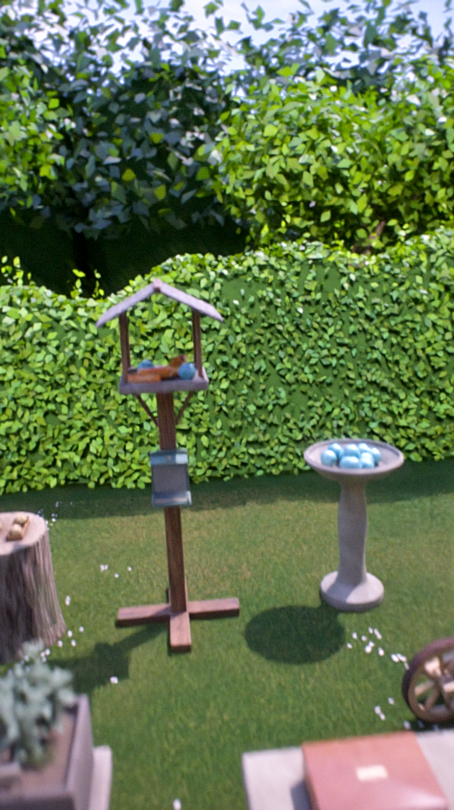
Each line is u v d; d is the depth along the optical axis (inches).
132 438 191.68
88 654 118.49
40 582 120.07
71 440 193.51
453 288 188.92
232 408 197.18
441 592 133.41
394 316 194.20
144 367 116.36
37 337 179.67
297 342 192.98
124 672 113.45
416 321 190.77
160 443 118.44
